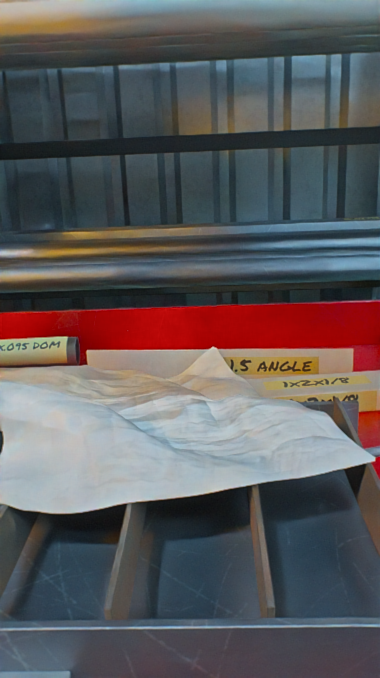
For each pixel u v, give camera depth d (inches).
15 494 15.77
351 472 18.43
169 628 11.63
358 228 44.47
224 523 17.75
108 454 16.31
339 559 16.05
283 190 58.49
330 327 32.10
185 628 11.62
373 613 14.20
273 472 16.17
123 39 33.13
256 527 14.30
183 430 18.92
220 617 14.29
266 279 34.91
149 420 19.50
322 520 17.69
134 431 16.94
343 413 19.56
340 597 14.74
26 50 35.22
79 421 17.30
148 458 16.08
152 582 15.52
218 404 20.41
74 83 55.32
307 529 17.32
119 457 16.18
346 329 32.10
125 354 28.51
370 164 56.71
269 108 55.72
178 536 17.27
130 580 14.40
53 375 22.45
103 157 57.41
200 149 51.13
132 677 12.03
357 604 14.49
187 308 32.02
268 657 11.77
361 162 56.68
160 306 61.66
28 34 31.56
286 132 50.49
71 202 59.33
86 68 54.89
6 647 11.90
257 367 28.04
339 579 15.33
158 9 30.76
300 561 16.04
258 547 13.77
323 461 16.36
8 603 15.03
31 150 51.59
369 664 11.74
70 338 30.73
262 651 11.73
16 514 15.96
